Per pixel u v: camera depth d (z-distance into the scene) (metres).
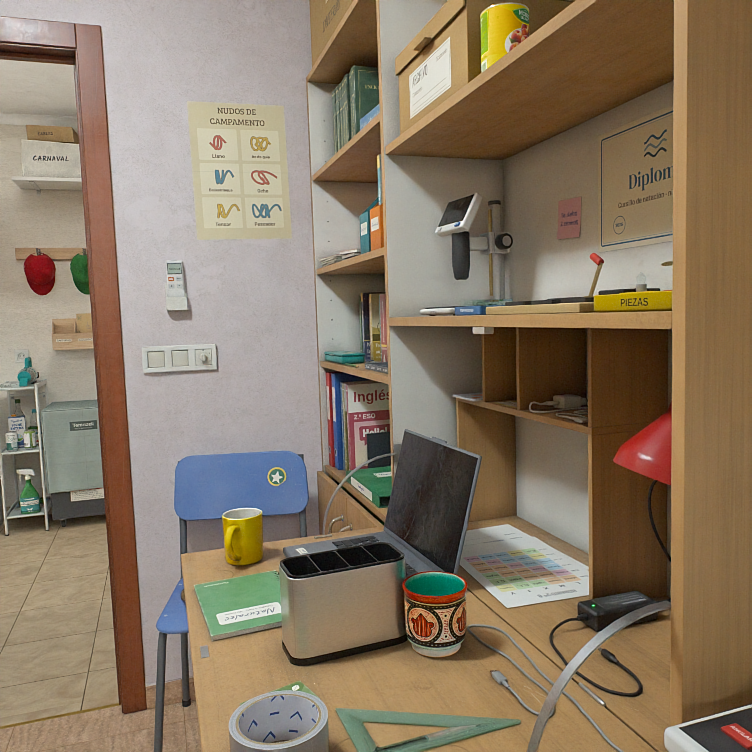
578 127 1.273
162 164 2.043
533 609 1.085
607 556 1.076
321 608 0.936
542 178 1.399
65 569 3.399
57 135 4.043
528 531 1.469
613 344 1.050
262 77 2.118
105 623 2.770
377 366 1.701
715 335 0.670
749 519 0.702
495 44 1.030
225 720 0.812
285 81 2.141
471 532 1.473
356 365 1.867
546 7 1.158
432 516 1.264
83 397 4.422
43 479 4.018
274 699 0.764
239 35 2.087
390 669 0.916
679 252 0.659
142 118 2.016
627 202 1.154
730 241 0.667
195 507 2.066
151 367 2.074
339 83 2.155
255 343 2.173
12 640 2.647
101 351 2.020
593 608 1.015
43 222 4.272
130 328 2.049
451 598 0.928
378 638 0.972
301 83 2.158
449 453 1.252
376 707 0.829
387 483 1.844
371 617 0.965
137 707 2.131
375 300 2.080
